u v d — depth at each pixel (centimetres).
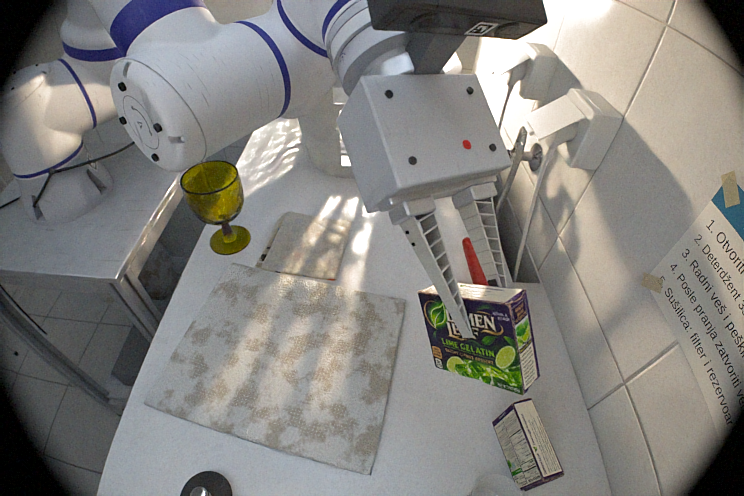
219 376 44.7
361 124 24.7
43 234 62.9
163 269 146.3
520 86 62.7
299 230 65.2
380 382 45.5
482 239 27.2
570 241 52.7
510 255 75.0
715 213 27.9
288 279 56.7
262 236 64.2
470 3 18.8
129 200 71.3
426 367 48.5
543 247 61.0
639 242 38.1
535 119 47.0
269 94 30.9
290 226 65.7
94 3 24.5
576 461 40.1
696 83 29.5
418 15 18.3
